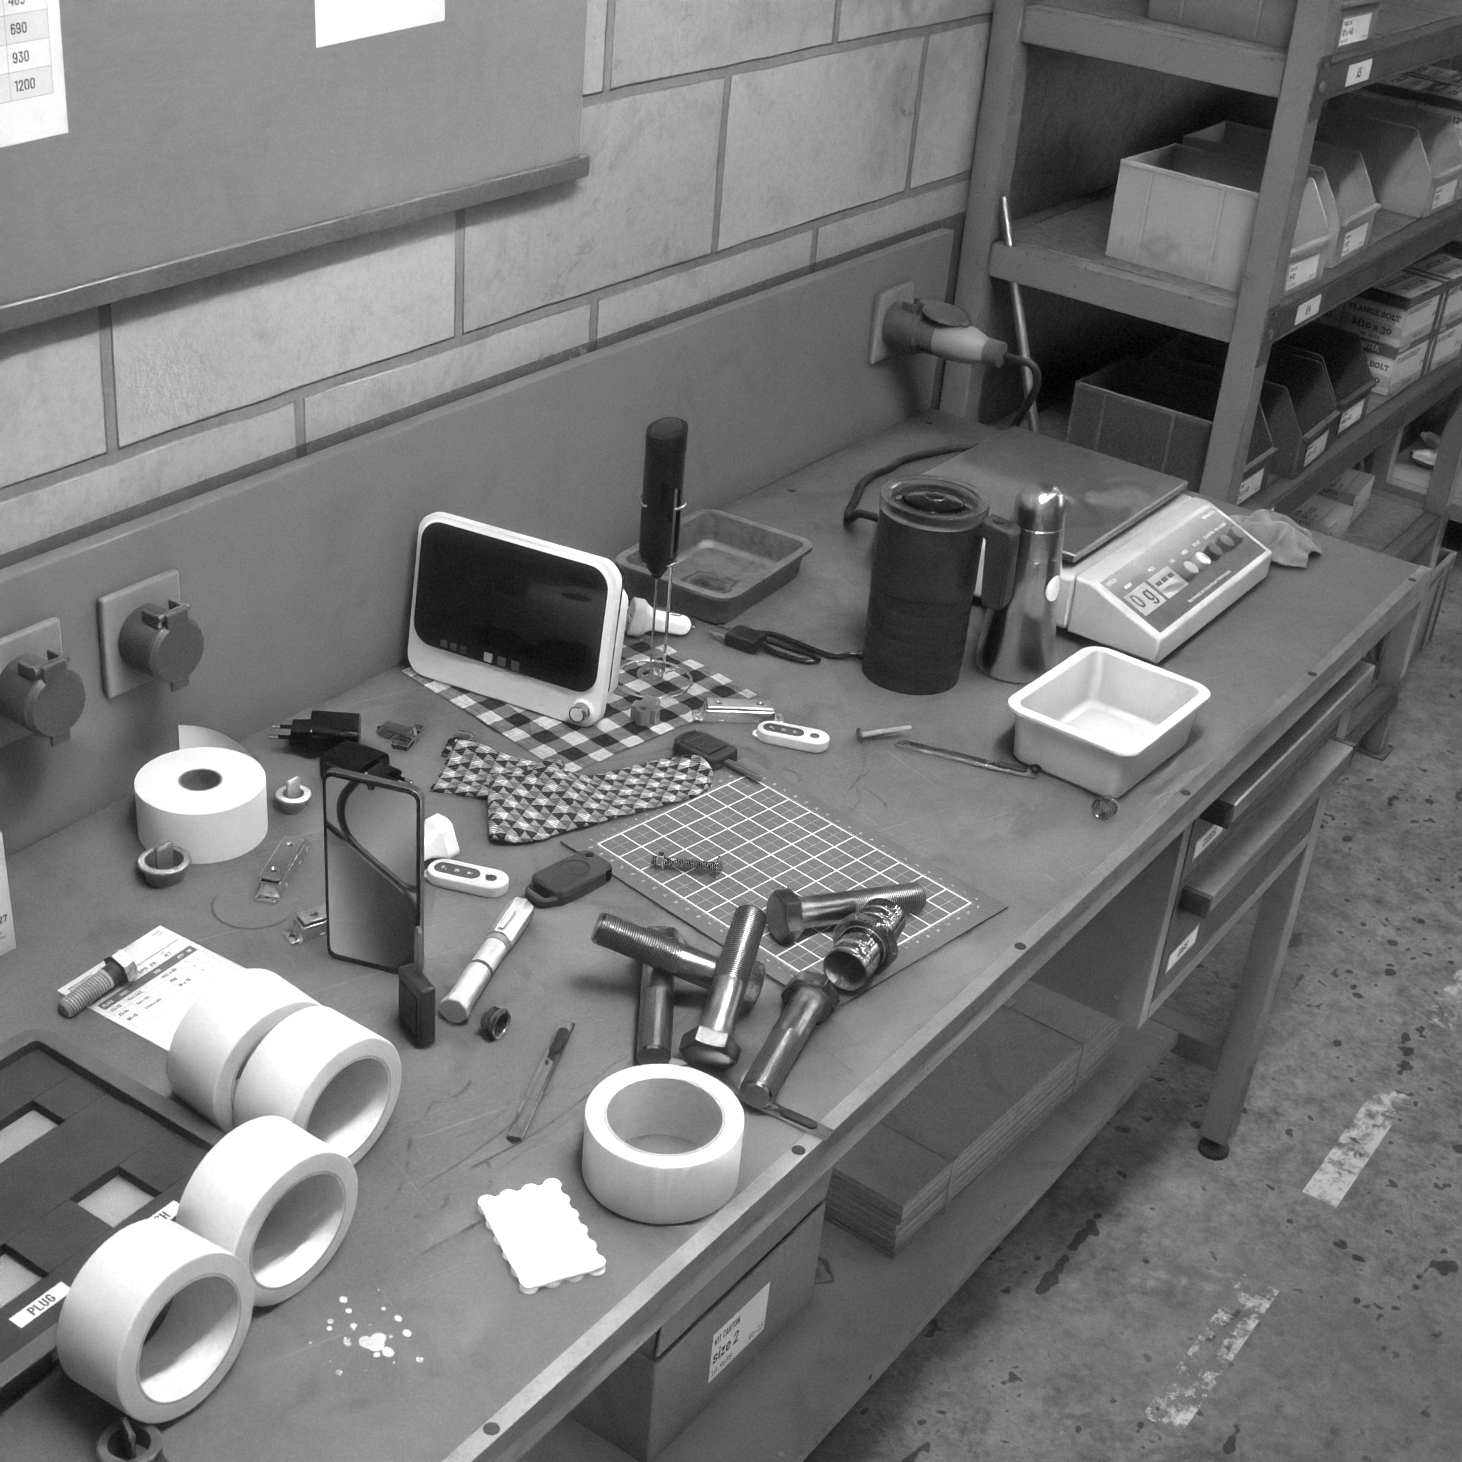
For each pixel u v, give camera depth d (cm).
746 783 179.3
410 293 178.9
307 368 171.7
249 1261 117.6
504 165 180.6
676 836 170.9
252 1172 117.7
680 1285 128.4
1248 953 260.9
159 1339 116.7
